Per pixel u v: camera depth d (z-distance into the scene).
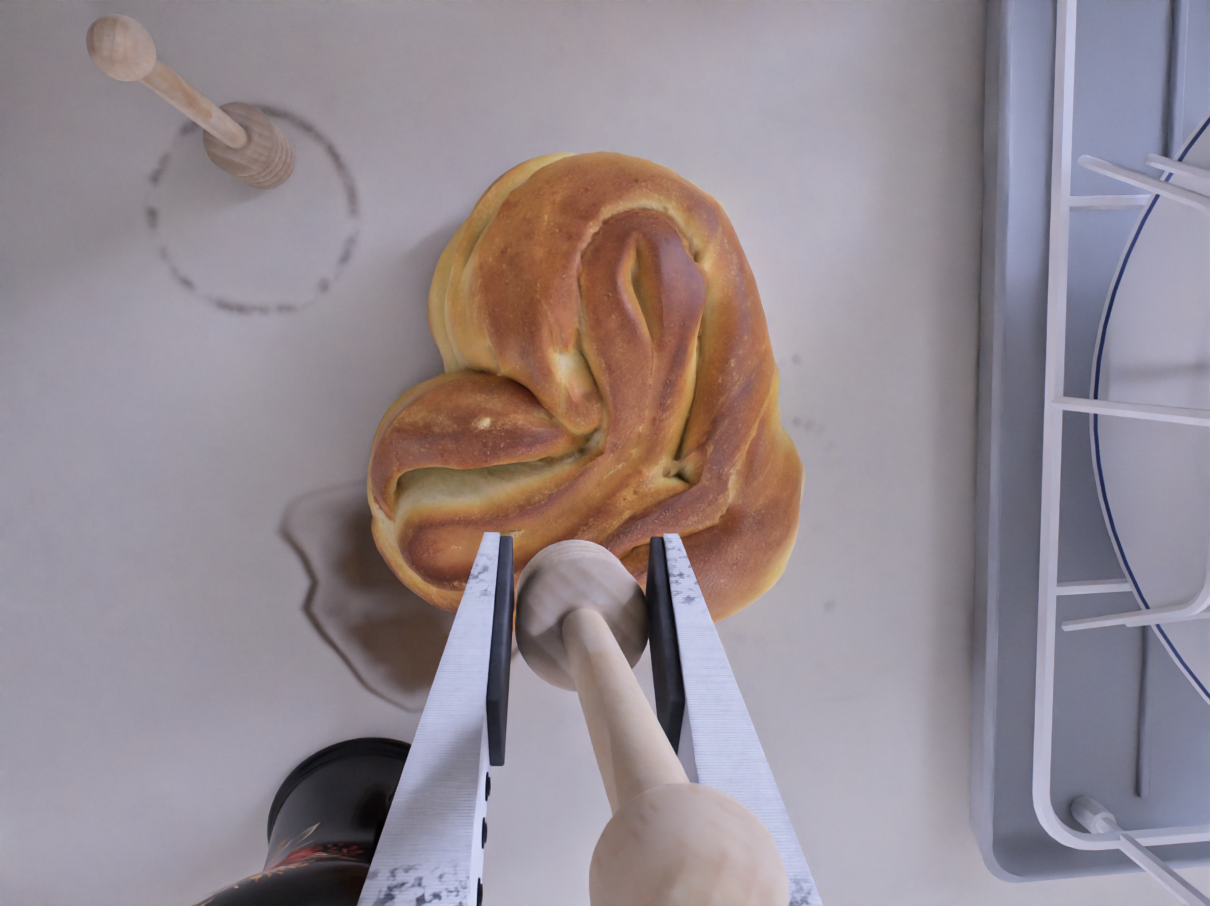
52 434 0.291
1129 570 0.299
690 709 0.113
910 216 0.307
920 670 0.329
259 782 0.313
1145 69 0.303
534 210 0.253
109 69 0.180
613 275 0.251
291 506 0.301
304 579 0.305
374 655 0.310
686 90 0.295
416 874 0.094
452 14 0.286
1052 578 0.297
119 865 0.312
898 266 0.309
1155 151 0.307
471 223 0.265
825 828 0.334
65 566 0.297
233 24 0.281
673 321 0.255
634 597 0.135
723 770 0.106
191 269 0.289
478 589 0.129
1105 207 0.284
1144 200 0.284
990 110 0.293
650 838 0.053
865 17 0.298
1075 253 0.309
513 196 0.257
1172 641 0.290
